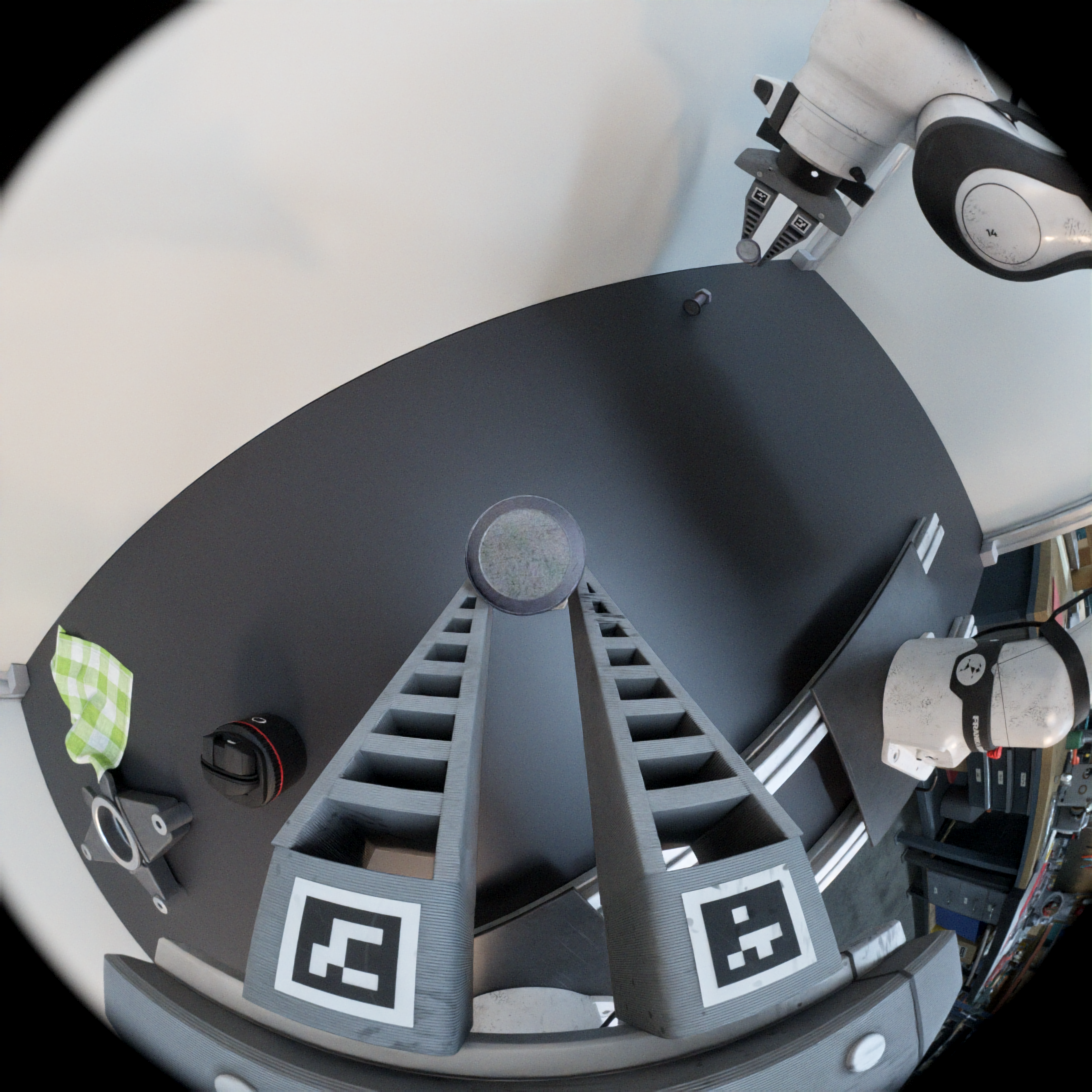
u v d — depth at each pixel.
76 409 0.131
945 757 0.231
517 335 0.397
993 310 0.271
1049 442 0.264
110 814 0.166
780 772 0.280
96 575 0.253
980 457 0.443
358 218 0.198
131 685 0.237
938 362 0.448
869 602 0.381
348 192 0.172
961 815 0.739
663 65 0.137
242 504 0.309
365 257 0.235
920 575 0.357
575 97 0.163
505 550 0.084
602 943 0.215
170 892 0.158
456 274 0.309
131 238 0.084
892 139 0.076
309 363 0.299
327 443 0.337
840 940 0.855
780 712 0.335
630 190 0.291
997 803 0.484
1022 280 0.054
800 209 0.202
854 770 0.282
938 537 0.391
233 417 0.284
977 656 0.210
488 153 0.196
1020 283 0.182
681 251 0.433
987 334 0.310
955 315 0.356
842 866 0.257
